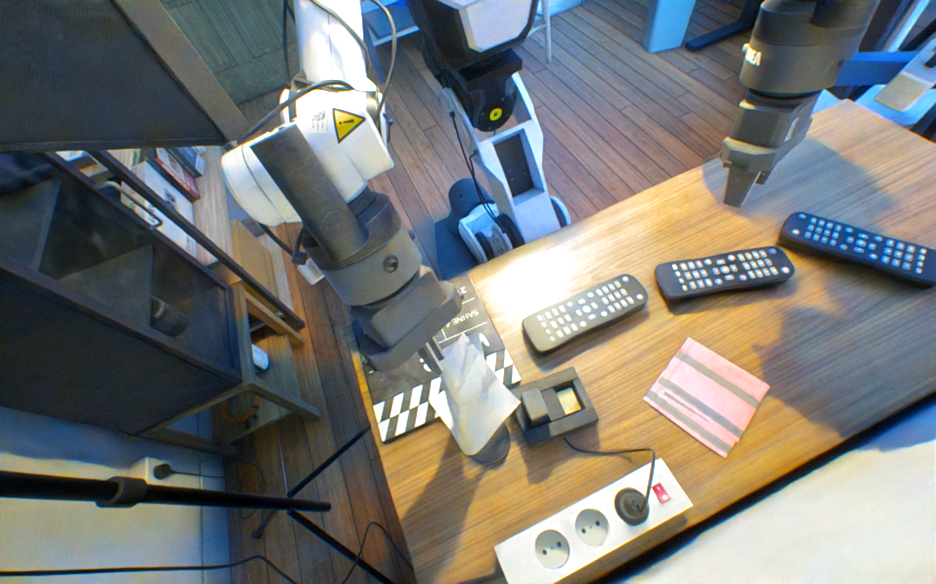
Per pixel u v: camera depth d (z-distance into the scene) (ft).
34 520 2.638
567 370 1.785
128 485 1.868
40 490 1.556
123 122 1.038
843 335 1.795
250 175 0.933
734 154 1.410
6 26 0.824
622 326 1.975
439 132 7.242
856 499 1.036
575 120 6.871
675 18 7.105
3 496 1.466
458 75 2.569
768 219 2.180
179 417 3.463
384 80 8.391
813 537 0.938
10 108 0.898
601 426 1.742
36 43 0.865
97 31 0.912
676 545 1.559
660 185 2.421
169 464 3.679
